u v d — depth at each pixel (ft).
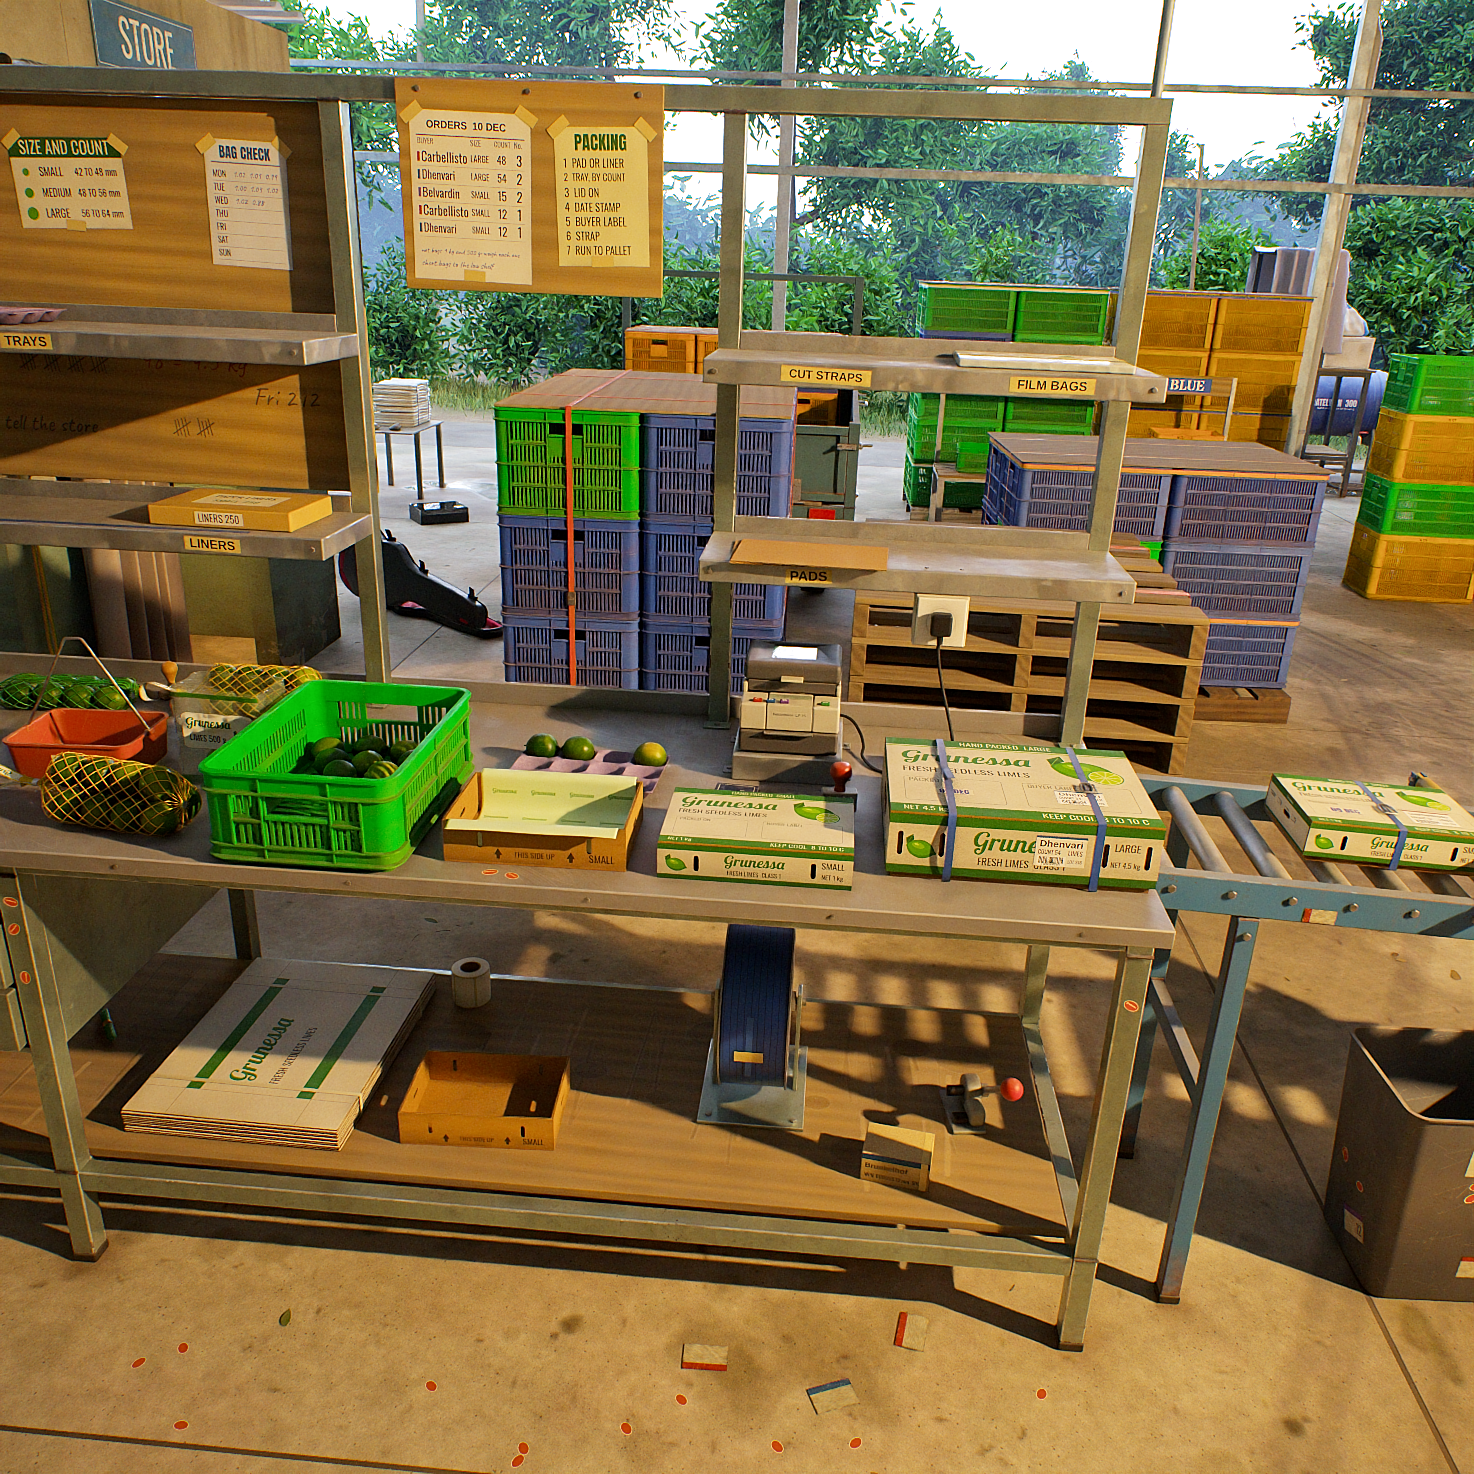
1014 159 68.178
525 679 12.085
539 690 8.200
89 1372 6.546
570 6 65.428
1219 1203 8.040
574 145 6.820
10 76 6.954
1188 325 28.249
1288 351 26.993
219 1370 6.586
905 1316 7.079
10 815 6.417
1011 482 16.538
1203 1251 7.640
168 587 12.667
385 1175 7.021
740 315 7.114
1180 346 27.212
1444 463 22.423
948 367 6.428
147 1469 6.043
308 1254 7.363
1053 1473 6.195
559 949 10.679
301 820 5.854
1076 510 17.342
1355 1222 7.481
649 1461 6.178
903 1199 6.959
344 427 7.661
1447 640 20.962
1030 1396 6.613
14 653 8.420
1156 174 6.674
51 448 7.860
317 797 5.801
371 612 7.954
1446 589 23.234
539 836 6.025
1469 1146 6.831
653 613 11.760
